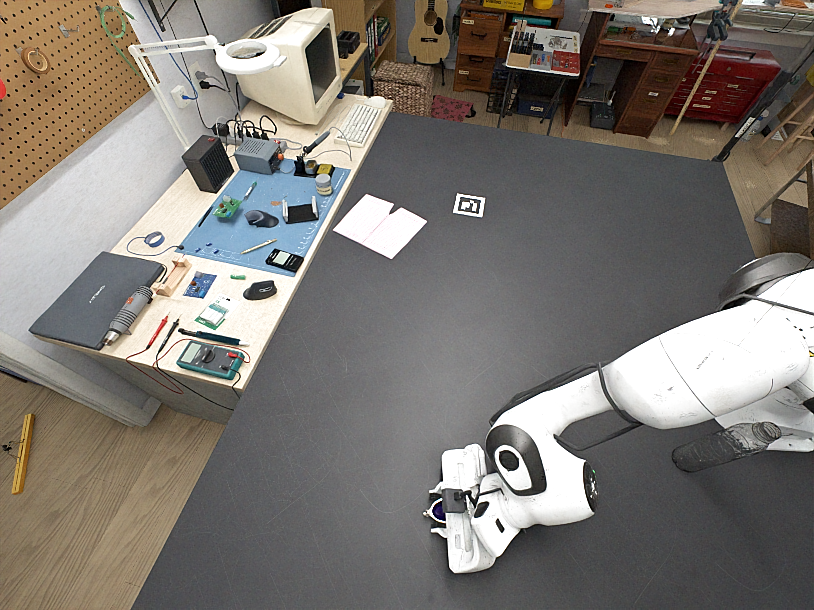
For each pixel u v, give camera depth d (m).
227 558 0.700
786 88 3.187
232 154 1.662
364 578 0.687
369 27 2.604
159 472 1.619
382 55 3.329
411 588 0.680
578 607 0.669
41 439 1.685
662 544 0.725
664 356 0.442
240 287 1.260
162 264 1.303
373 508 0.750
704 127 3.190
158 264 1.269
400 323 0.990
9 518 1.514
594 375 0.583
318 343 0.953
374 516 0.742
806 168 2.225
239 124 1.778
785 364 0.381
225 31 1.704
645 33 2.652
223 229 1.405
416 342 0.960
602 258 1.130
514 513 0.588
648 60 2.657
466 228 1.190
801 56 1.593
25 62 0.978
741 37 2.981
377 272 1.084
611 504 0.762
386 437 0.827
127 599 1.379
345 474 0.784
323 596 0.671
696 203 1.276
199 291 1.246
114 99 1.257
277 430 0.831
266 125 1.791
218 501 0.752
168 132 1.520
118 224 1.391
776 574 0.702
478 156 1.400
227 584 0.678
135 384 1.475
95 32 1.157
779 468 0.806
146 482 1.596
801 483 0.790
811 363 0.413
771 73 2.768
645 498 0.769
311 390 0.884
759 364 0.388
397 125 1.504
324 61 1.672
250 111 1.856
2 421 1.726
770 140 3.100
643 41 2.597
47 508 1.536
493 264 1.109
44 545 1.466
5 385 1.821
